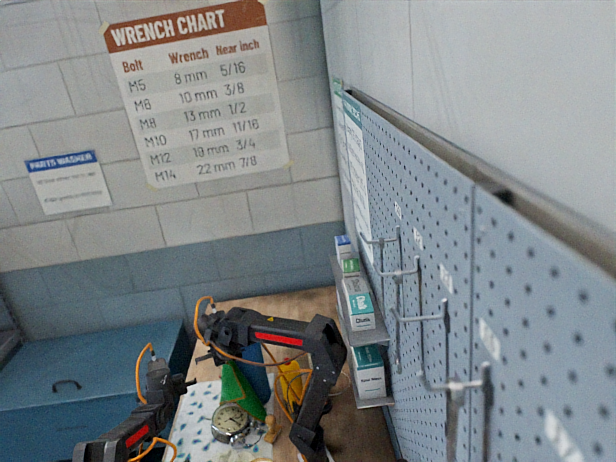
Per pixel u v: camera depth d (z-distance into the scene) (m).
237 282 2.027
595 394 0.221
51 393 1.670
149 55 1.633
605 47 0.215
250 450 1.251
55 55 1.627
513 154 0.322
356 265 1.131
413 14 0.511
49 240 1.923
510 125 0.320
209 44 1.623
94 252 1.951
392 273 0.555
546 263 0.249
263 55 1.642
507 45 0.308
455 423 0.379
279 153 1.791
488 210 0.318
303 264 1.998
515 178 0.325
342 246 1.178
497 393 0.353
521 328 0.293
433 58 0.465
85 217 1.884
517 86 0.302
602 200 0.233
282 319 1.025
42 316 2.078
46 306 2.056
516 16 0.291
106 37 1.606
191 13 1.581
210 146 1.773
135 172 1.810
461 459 0.491
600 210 0.236
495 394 0.358
